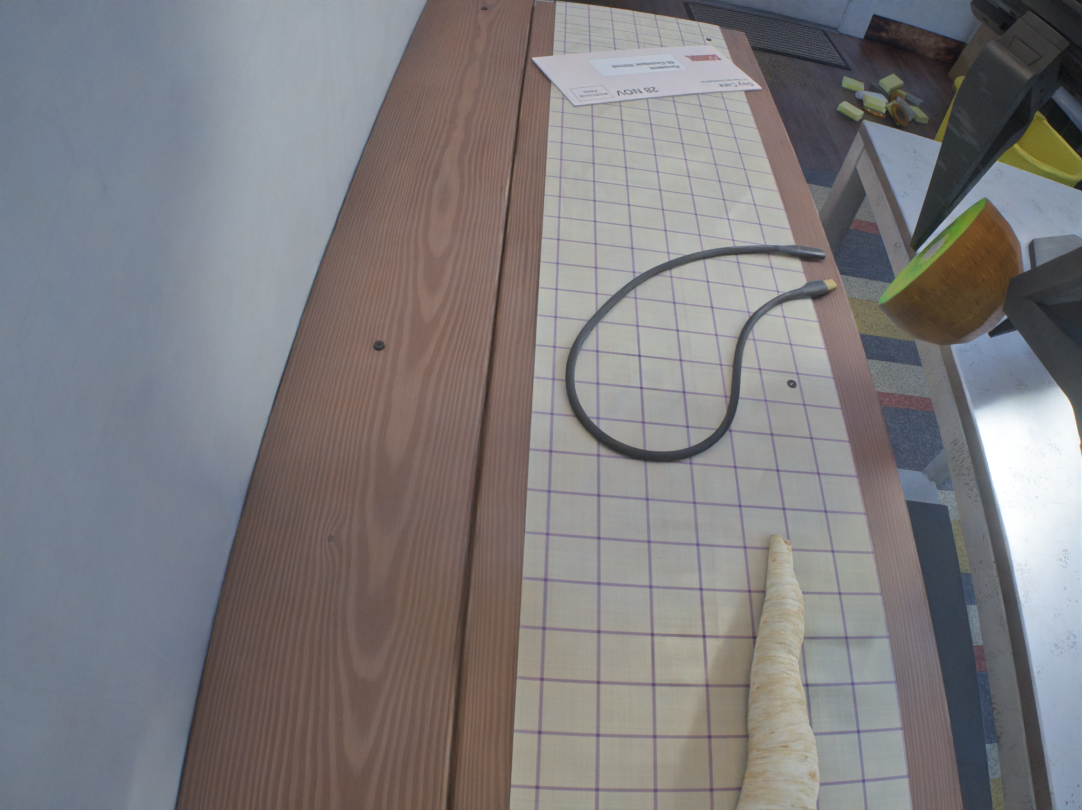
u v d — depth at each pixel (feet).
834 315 1.696
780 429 1.459
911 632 1.209
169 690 0.920
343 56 1.543
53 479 0.624
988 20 0.705
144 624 0.843
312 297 1.543
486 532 1.257
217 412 1.082
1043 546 1.259
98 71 0.601
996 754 3.538
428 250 1.669
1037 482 1.358
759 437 1.441
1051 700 1.059
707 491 1.350
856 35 9.636
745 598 1.224
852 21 9.451
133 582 0.812
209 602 1.085
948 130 0.682
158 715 0.878
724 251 1.758
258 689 1.039
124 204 0.711
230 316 1.098
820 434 1.463
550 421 1.408
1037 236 1.962
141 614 0.835
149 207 0.773
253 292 1.195
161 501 0.893
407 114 2.021
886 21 9.361
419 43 2.315
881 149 2.105
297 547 1.194
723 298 1.676
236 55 0.945
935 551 3.174
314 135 1.426
